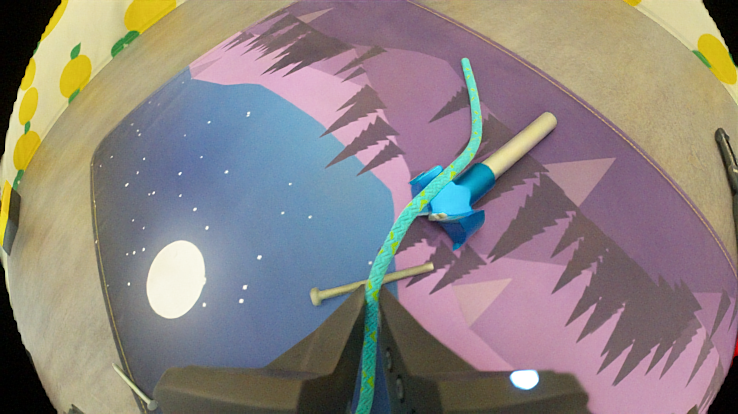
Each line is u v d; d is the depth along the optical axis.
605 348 0.107
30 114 0.226
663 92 0.163
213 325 0.134
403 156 0.161
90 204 0.185
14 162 0.226
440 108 0.172
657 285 0.113
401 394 0.073
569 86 0.172
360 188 0.156
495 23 0.207
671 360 0.096
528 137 0.142
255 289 0.139
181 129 0.198
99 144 0.215
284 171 0.167
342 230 0.147
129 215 0.171
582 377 0.104
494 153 0.140
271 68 0.211
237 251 0.149
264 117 0.188
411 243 0.140
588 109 0.161
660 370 0.095
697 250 0.114
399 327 0.088
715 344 0.089
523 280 0.126
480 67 0.184
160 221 0.165
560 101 0.165
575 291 0.120
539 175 0.146
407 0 0.231
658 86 0.166
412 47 0.200
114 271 0.154
